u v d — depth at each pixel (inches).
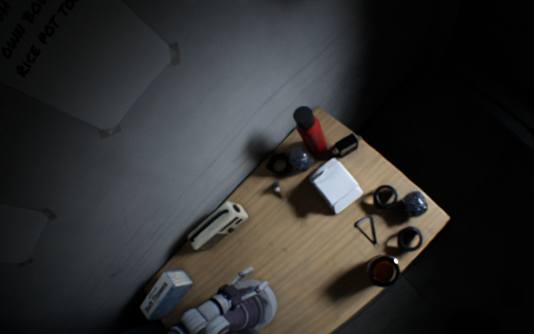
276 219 31.88
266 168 34.32
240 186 35.08
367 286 25.67
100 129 15.76
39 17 8.30
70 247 20.60
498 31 33.36
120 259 28.33
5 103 9.52
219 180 31.87
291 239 30.46
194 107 20.83
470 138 48.40
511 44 32.80
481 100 48.94
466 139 48.75
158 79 16.50
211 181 30.78
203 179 29.32
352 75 35.50
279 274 29.79
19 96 9.98
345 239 28.08
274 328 28.03
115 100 15.12
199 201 32.09
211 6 14.94
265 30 19.60
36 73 10.00
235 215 29.78
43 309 22.75
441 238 46.13
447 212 46.97
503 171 43.54
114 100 15.07
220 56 18.75
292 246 30.18
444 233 46.13
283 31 20.93
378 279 23.62
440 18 39.62
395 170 27.92
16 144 11.39
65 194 16.73
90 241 22.31
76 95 12.78
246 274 21.44
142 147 19.80
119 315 39.91
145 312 30.45
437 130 52.04
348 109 43.56
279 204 32.27
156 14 12.92
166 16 13.46
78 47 10.95
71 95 12.52
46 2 8.07
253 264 31.36
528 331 32.21
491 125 46.80
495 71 41.15
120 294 34.56
